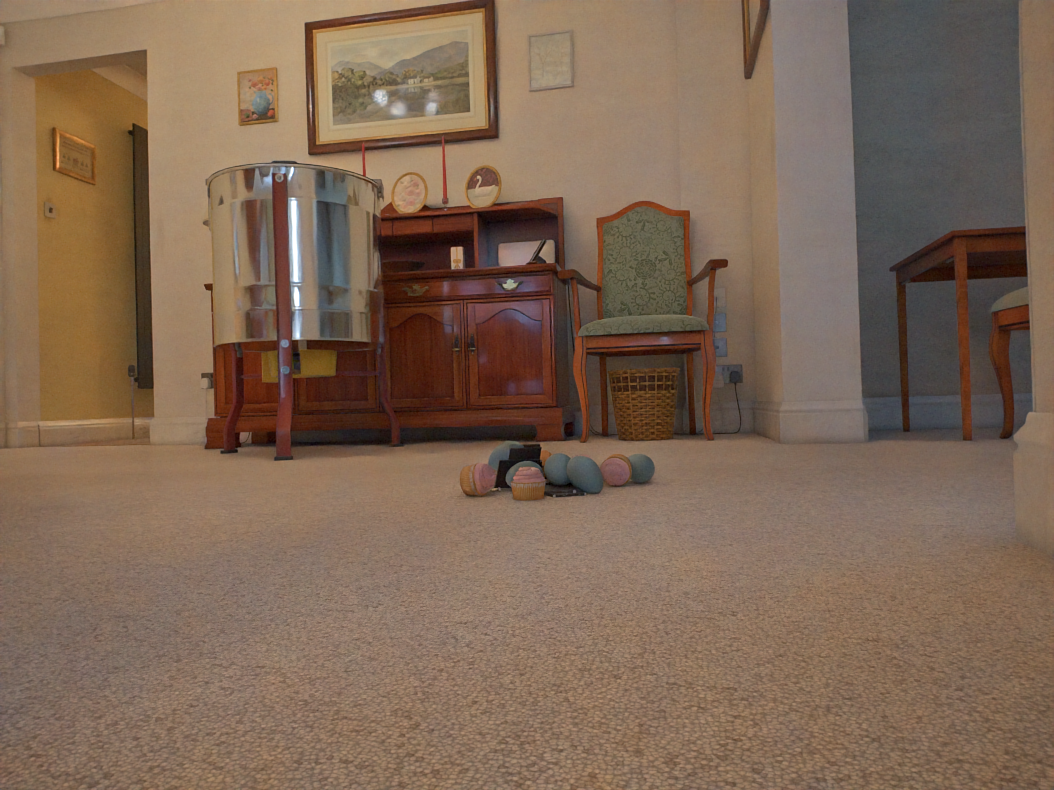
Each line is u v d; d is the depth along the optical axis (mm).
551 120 3796
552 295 3297
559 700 451
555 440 3260
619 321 3076
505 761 377
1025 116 857
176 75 4186
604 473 1511
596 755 381
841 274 2691
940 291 3460
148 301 5370
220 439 3553
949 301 3453
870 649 525
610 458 1522
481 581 751
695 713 428
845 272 2688
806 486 1451
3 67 4395
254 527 1147
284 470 2183
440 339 3399
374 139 3947
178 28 4186
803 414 2698
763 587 701
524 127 3821
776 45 2736
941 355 3458
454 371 3380
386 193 3956
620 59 3735
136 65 5204
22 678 515
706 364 2999
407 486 1639
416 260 3869
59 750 403
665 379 3111
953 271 3250
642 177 3711
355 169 3988
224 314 2778
